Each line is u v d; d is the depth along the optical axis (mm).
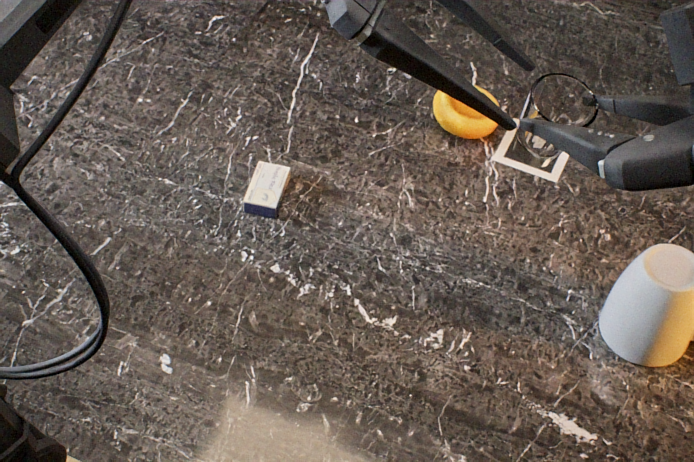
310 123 1198
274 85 1235
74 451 920
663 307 956
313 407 961
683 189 1167
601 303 1059
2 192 1103
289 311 1028
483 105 700
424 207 1127
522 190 1151
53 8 550
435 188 1145
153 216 1095
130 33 1277
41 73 1222
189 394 962
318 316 1026
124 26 1284
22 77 1215
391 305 1040
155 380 970
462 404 973
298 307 1032
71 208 1095
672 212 1144
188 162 1147
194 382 971
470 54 1292
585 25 1341
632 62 1300
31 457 729
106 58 1245
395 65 679
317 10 1328
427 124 1209
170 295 1032
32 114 1178
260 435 940
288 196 1124
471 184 1153
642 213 1141
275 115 1203
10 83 553
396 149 1180
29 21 541
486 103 700
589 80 1274
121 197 1109
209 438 935
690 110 596
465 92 693
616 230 1123
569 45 1314
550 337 1028
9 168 1125
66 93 1203
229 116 1197
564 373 1003
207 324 1012
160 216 1095
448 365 1000
